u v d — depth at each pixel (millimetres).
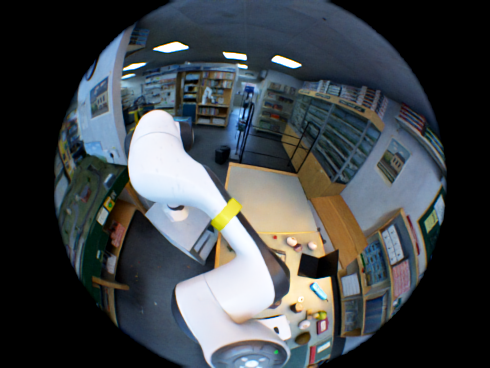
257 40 951
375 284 516
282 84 3222
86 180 437
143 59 953
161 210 720
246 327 61
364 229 1124
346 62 635
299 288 419
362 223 1190
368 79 634
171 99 3230
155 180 124
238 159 2665
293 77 3040
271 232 639
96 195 450
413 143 379
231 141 3283
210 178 169
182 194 146
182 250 1050
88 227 250
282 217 733
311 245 575
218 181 174
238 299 93
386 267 503
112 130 513
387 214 796
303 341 136
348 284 868
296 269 499
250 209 730
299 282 444
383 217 851
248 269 127
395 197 710
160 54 1096
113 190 606
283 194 884
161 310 506
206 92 3070
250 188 857
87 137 395
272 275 120
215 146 2924
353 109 1083
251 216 696
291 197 879
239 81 6710
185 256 1115
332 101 1498
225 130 3800
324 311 268
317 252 583
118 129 554
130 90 2640
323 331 175
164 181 130
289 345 147
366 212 1164
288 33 573
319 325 219
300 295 388
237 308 85
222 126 3902
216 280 112
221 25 523
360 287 667
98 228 359
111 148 626
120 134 600
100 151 588
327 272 407
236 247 153
